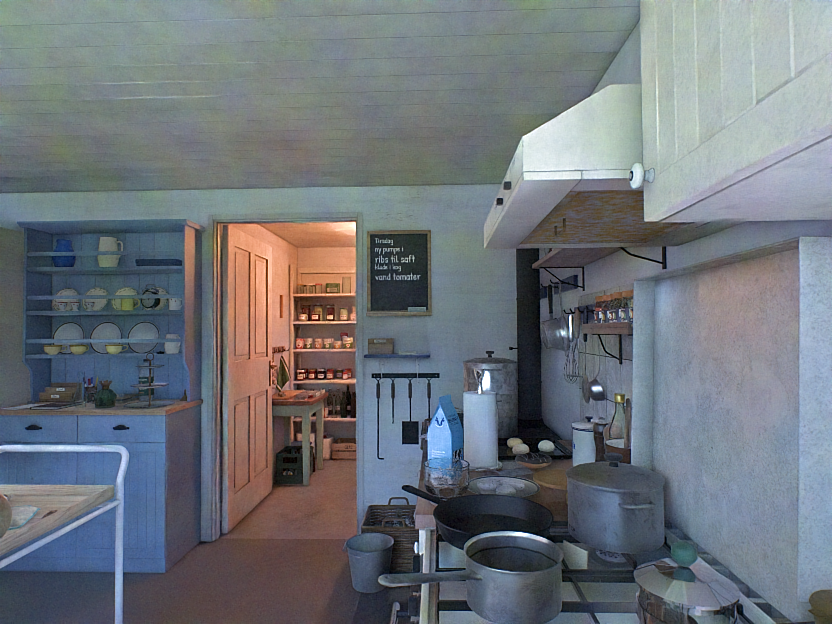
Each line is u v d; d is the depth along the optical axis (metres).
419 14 1.488
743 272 0.914
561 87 1.943
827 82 0.370
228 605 2.466
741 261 0.918
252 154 2.648
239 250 3.606
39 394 3.154
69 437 2.838
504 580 0.781
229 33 1.575
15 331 3.081
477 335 3.198
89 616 2.379
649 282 1.288
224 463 3.343
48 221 3.065
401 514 3.145
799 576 0.685
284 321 5.101
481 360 2.422
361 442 3.194
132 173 2.947
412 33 1.582
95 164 2.786
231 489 3.398
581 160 0.710
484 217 3.218
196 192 3.292
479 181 3.158
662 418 1.224
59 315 3.278
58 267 3.090
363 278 3.235
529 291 2.657
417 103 2.069
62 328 3.275
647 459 1.275
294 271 5.475
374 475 3.197
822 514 0.686
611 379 1.774
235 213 3.278
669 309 1.202
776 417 0.815
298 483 4.431
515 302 3.195
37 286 3.179
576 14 1.493
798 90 0.400
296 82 1.887
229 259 3.398
